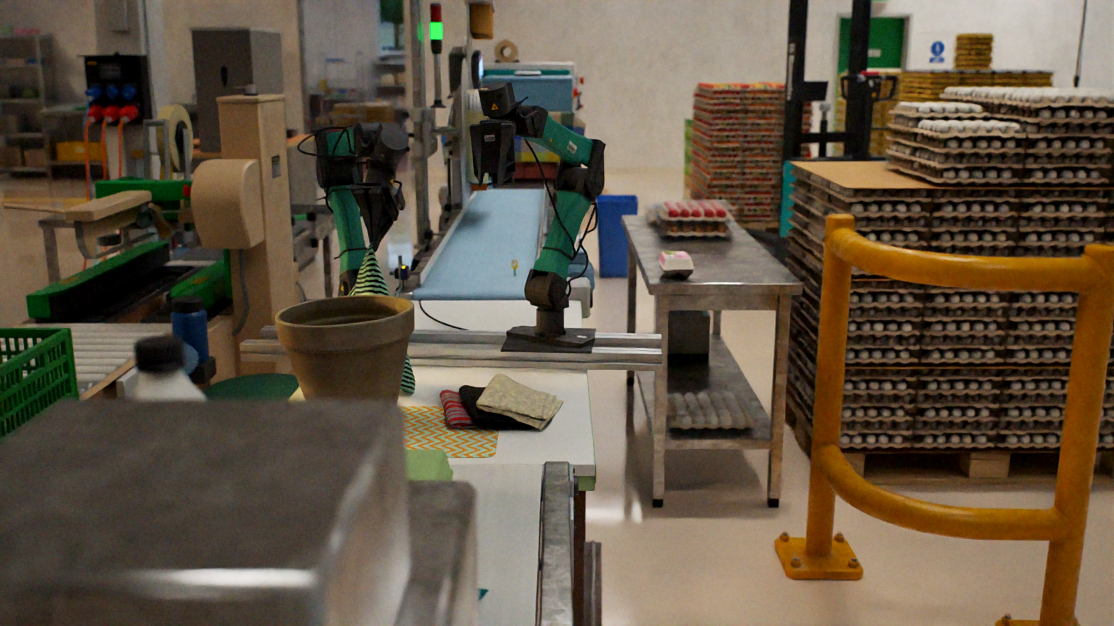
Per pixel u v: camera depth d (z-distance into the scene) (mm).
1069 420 2545
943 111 3755
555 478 1604
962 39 9810
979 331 3602
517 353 2262
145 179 3696
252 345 2311
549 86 5716
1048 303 3571
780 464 3544
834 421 3055
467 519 783
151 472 533
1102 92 3589
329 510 488
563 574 1305
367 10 20394
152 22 5713
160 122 3691
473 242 3709
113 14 5487
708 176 8863
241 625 425
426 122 3914
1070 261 2452
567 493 1549
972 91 4028
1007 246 3579
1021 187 3480
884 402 3674
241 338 3534
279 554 444
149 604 423
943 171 3522
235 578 426
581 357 2252
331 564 446
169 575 426
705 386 4102
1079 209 3504
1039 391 3645
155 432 590
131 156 5666
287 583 425
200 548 450
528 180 5589
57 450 562
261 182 3411
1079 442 2534
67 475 529
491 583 1276
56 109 13112
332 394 1822
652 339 2359
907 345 3611
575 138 2265
